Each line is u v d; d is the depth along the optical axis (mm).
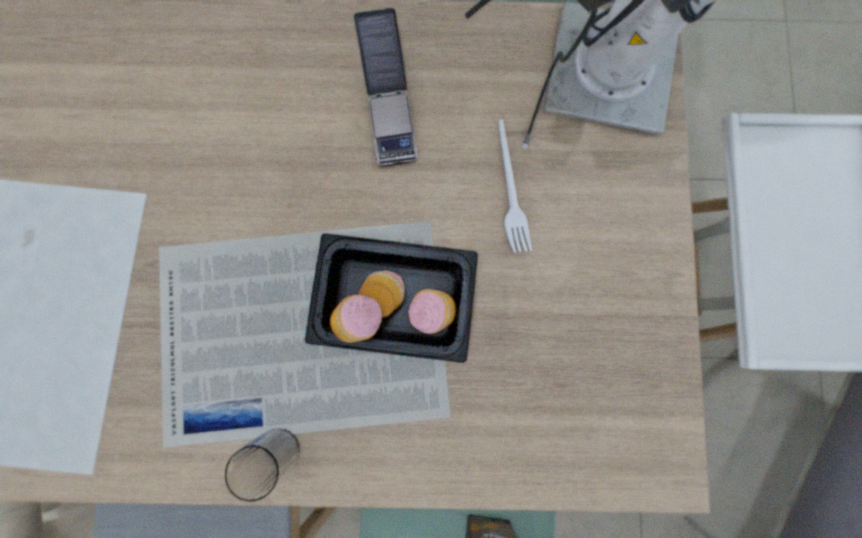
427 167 660
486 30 690
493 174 659
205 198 653
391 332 624
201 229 647
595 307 634
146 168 659
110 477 601
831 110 1462
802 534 951
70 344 624
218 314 630
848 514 902
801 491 1011
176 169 659
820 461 1005
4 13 691
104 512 861
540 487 601
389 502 598
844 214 655
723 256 1396
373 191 655
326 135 666
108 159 660
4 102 671
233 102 673
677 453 608
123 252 641
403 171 660
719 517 1293
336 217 650
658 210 653
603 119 658
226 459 604
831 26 1502
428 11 694
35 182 655
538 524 861
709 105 1463
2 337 625
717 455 1316
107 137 665
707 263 1393
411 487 601
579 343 627
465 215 651
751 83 1473
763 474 1310
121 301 632
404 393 617
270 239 645
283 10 693
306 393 616
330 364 622
